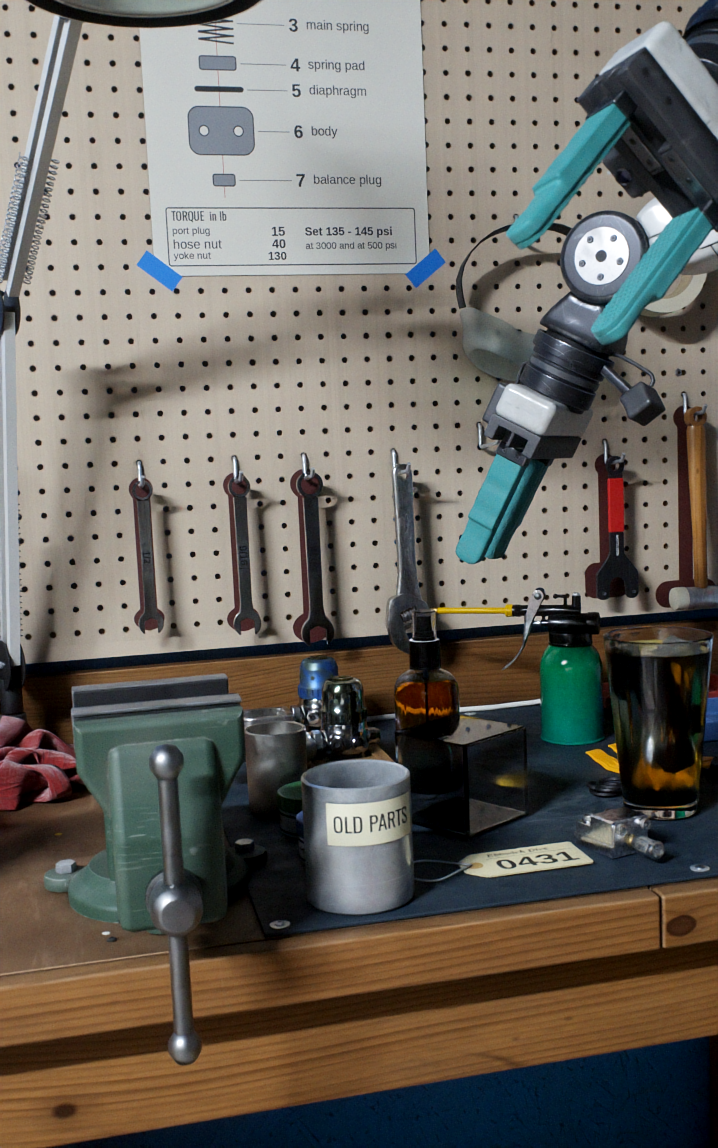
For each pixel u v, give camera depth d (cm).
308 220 131.8
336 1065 84.1
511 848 95.1
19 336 126.3
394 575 138.7
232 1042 82.1
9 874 94.9
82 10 87.7
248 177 129.9
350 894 82.6
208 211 129.3
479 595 141.3
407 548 134.4
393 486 133.7
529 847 94.3
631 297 67.6
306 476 133.0
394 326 135.5
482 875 89.0
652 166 71.0
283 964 79.2
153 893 71.3
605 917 84.3
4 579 122.5
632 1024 89.2
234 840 99.8
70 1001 76.2
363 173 132.7
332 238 132.7
